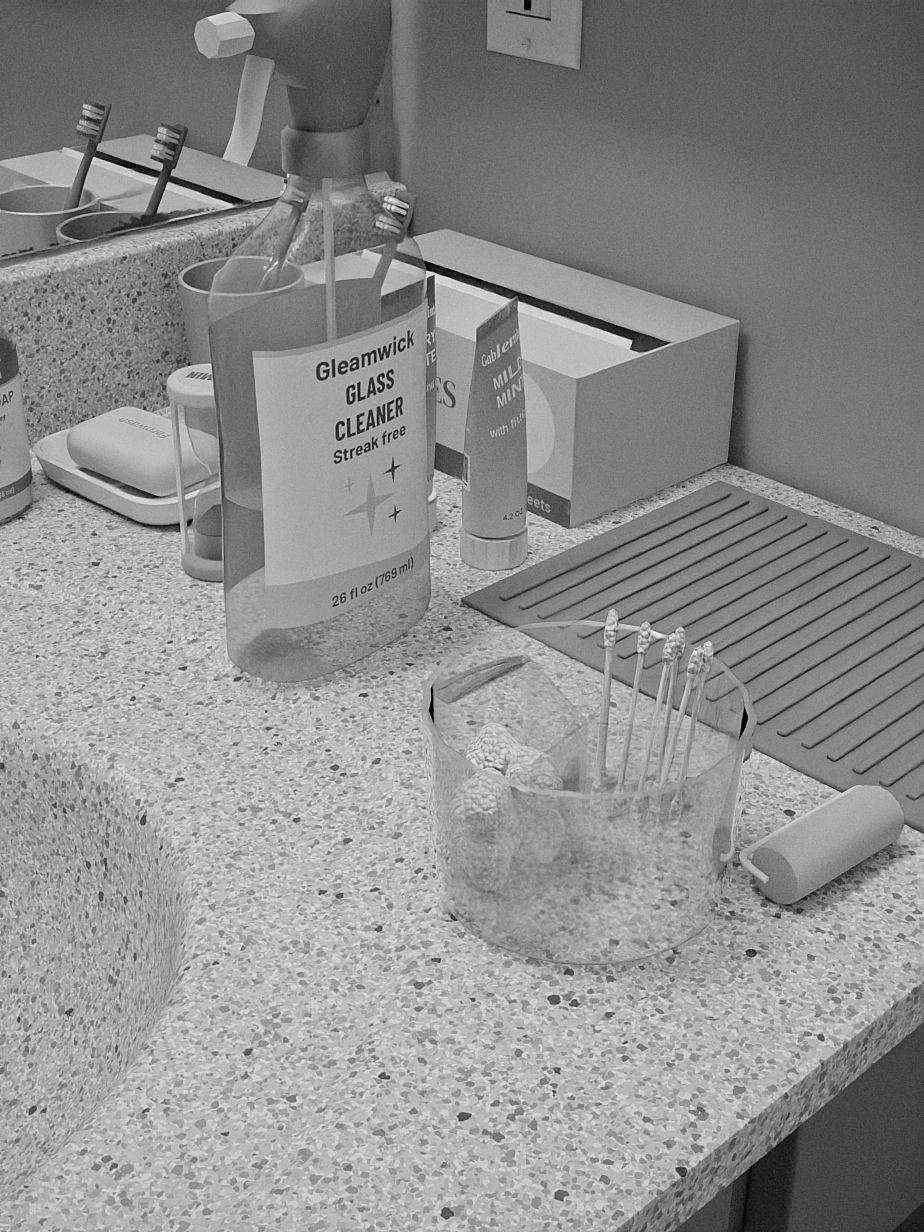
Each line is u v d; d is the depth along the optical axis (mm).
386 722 685
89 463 868
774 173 838
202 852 615
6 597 784
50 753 682
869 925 575
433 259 966
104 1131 497
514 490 785
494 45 942
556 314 943
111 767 664
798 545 817
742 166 851
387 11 636
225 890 596
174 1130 497
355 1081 510
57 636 753
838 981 550
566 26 899
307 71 614
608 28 885
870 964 558
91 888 677
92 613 771
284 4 596
